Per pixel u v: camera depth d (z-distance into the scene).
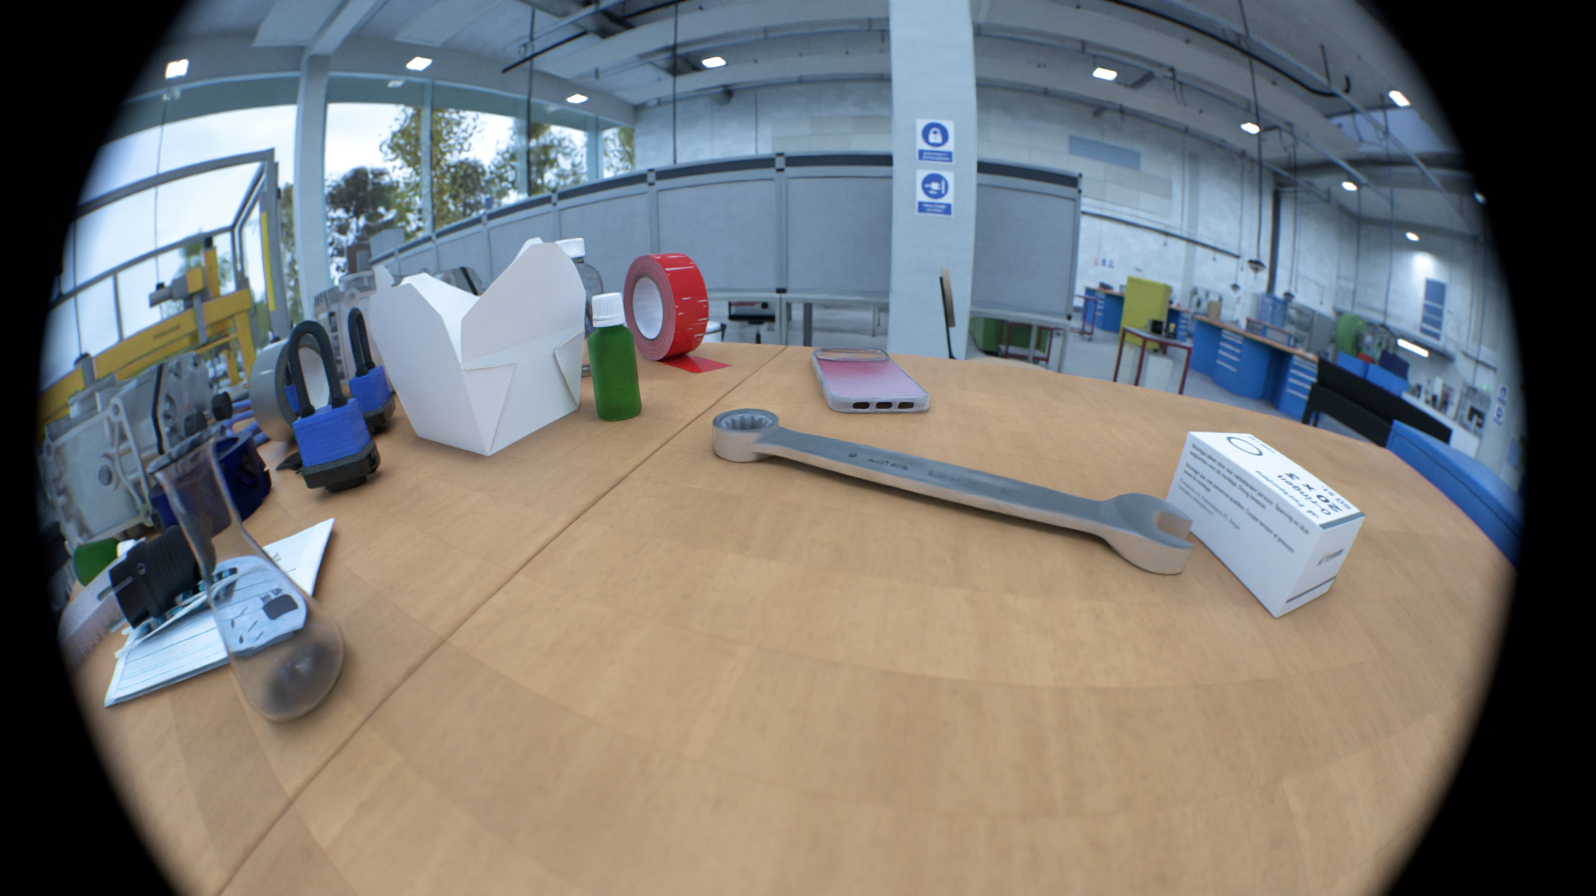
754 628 0.137
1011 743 0.093
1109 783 0.075
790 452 0.232
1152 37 3.493
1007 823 0.073
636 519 0.193
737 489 0.217
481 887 0.053
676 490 0.216
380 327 0.228
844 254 2.907
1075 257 2.428
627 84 10.033
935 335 2.358
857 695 0.113
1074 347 5.772
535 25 5.577
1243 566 0.127
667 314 0.414
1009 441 0.267
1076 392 0.372
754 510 0.200
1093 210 9.763
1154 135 7.981
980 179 2.411
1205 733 0.076
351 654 0.103
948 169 1.956
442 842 0.060
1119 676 0.104
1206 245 8.645
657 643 0.130
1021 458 0.245
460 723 0.093
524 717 0.099
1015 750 0.091
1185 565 0.145
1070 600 0.138
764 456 0.245
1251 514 0.125
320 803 0.052
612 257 3.374
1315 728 0.055
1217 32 2.877
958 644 0.127
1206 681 0.092
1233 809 0.052
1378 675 0.051
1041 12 4.133
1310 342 5.378
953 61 1.669
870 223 2.766
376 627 0.117
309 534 0.151
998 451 0.254
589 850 0.069
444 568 0.153
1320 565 0.092
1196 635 0.110
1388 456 0.233
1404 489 0.156
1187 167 7.964
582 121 11.248
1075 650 0.118
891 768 0.091
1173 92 5.896
